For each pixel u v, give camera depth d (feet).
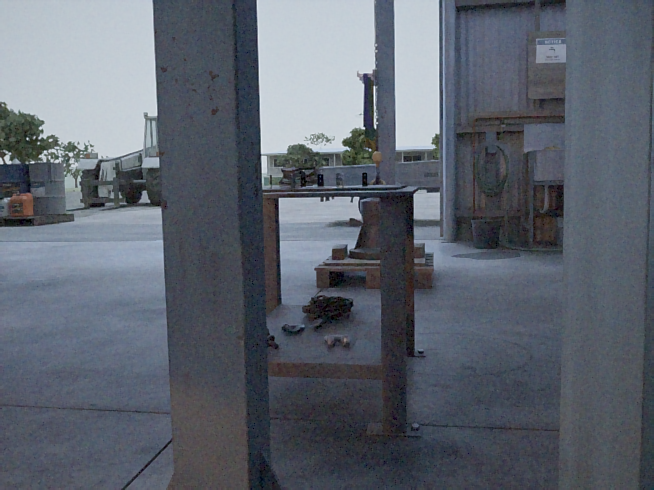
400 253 5.071
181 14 3.086
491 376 6.718
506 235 20.668
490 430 5.289
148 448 5.073
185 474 3.328
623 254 1.676
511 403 5.906
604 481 1.864
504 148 19.600
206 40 3.078
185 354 3.260
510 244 19.554
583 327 2.129
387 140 15.923
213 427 3.274
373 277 12.231
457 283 12.625
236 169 3.117
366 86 15.241
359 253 13.035
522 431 5.252
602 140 1.879
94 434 5.377
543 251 17.586
